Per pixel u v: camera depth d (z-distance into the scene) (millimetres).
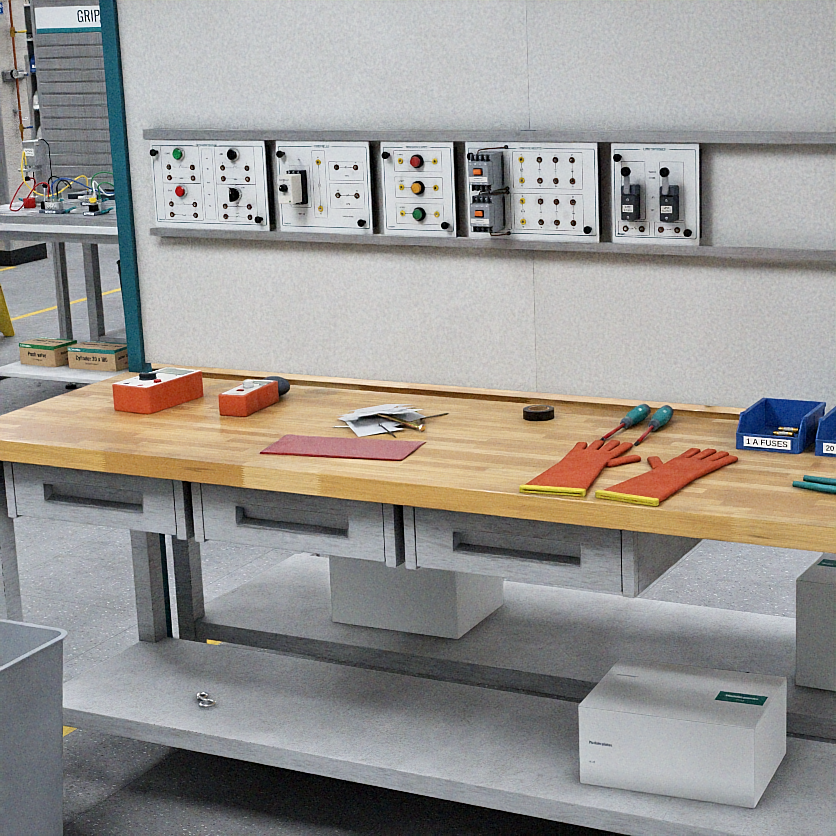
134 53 4114
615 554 3160
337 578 4409
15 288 10903
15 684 3513
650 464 3306
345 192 3903
